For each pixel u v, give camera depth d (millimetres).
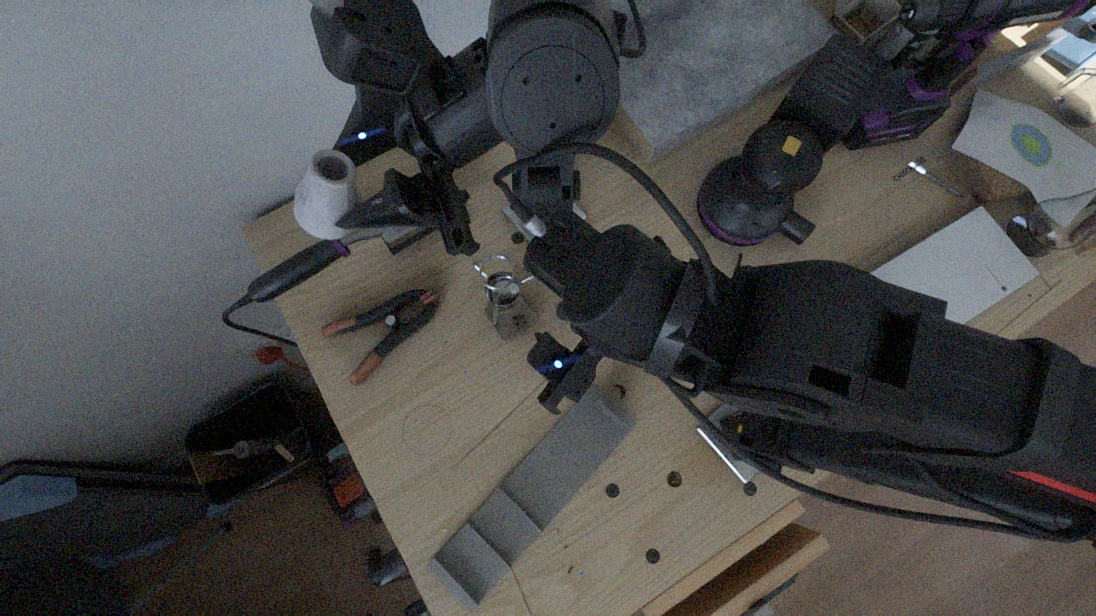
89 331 690
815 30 681
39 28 366
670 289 228
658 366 243
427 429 586
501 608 536
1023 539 1333
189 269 696
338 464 1401
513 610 536
